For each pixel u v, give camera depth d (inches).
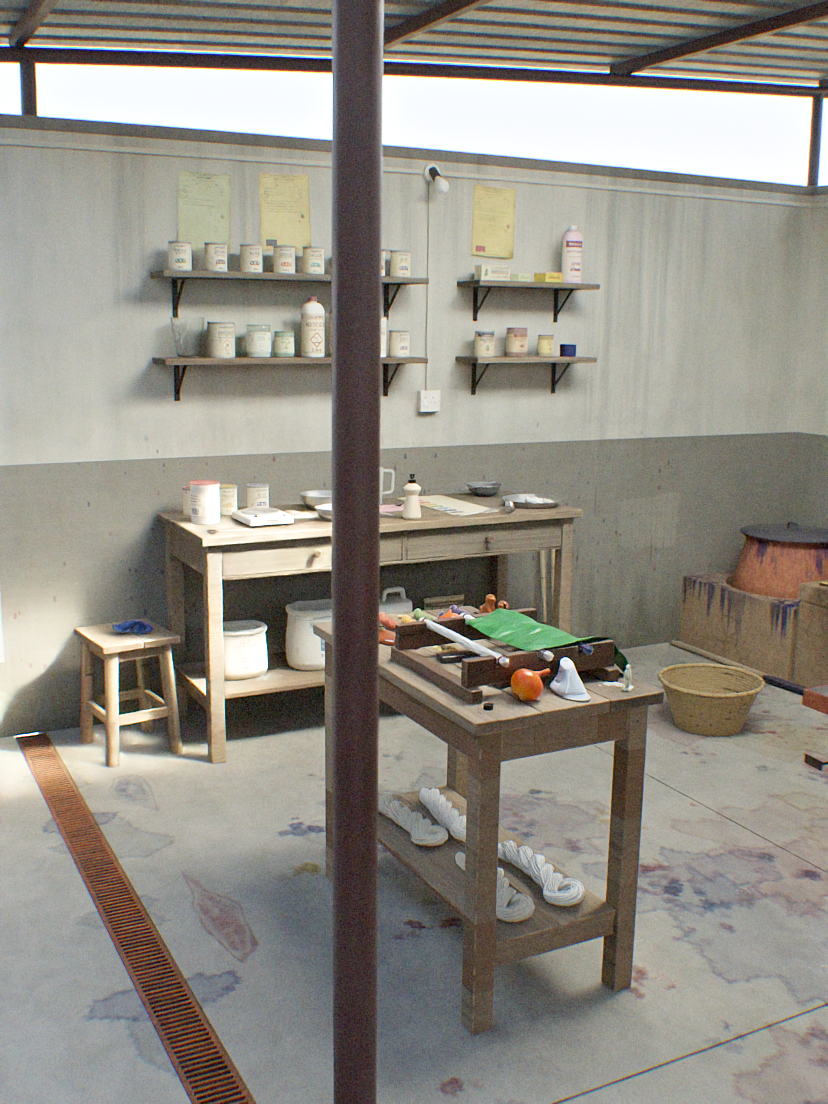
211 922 119.89
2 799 149.80
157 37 170.55
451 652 111.69
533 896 108.75
